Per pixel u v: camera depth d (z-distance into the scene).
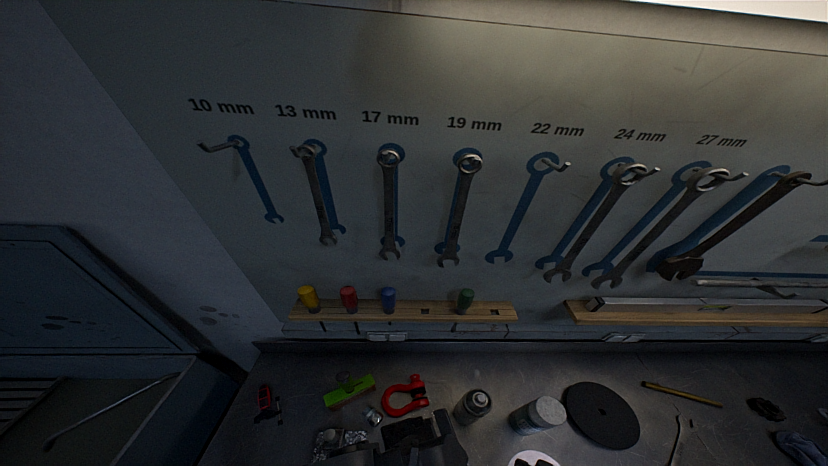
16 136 0.331
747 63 0.275
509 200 0.404
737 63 0.274
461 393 0.738
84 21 0.235
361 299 0.613
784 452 0.671
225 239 0.451
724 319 0.627
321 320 0.572
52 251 0.455
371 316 0.574
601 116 0.312
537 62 0.269
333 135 0.320
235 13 0.234
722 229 0.429
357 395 0.680
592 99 0.297
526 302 0.651
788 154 0.357
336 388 0.725
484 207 0.413
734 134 0.333
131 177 0.380
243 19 0.237
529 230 0.456
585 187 0.390
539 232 0.461
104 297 0.551
